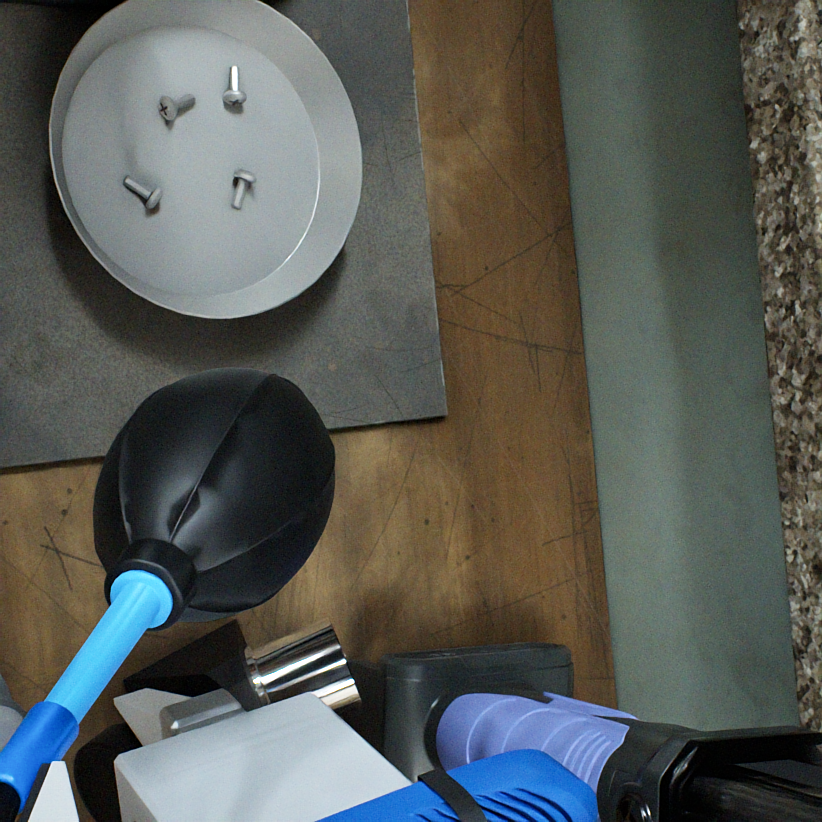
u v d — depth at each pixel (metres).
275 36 0.488
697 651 0.538
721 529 0.520
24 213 0.465
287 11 0.513
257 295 0.484
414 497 0.538
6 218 0.462
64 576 0.473
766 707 0.509
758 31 0.452
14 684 0.464
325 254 0.490
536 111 0.569
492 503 0.555
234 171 0.485
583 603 0.575
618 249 0.556
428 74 0.545
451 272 0.548
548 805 0.298
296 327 0.512
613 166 0.553
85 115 0.464
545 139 0.571
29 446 0.464
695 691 0.542
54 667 0.471
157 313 0.487
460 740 0.470
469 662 0.508
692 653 0.541
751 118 0.459
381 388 0.528
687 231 0.520
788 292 0.452
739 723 0.522
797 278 0.448
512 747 0.446
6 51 0.464
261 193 0.493
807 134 0.439
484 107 0.557
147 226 0.473
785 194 0.449
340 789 0.346
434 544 0.542
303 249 0.497
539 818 0.296
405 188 0.535
